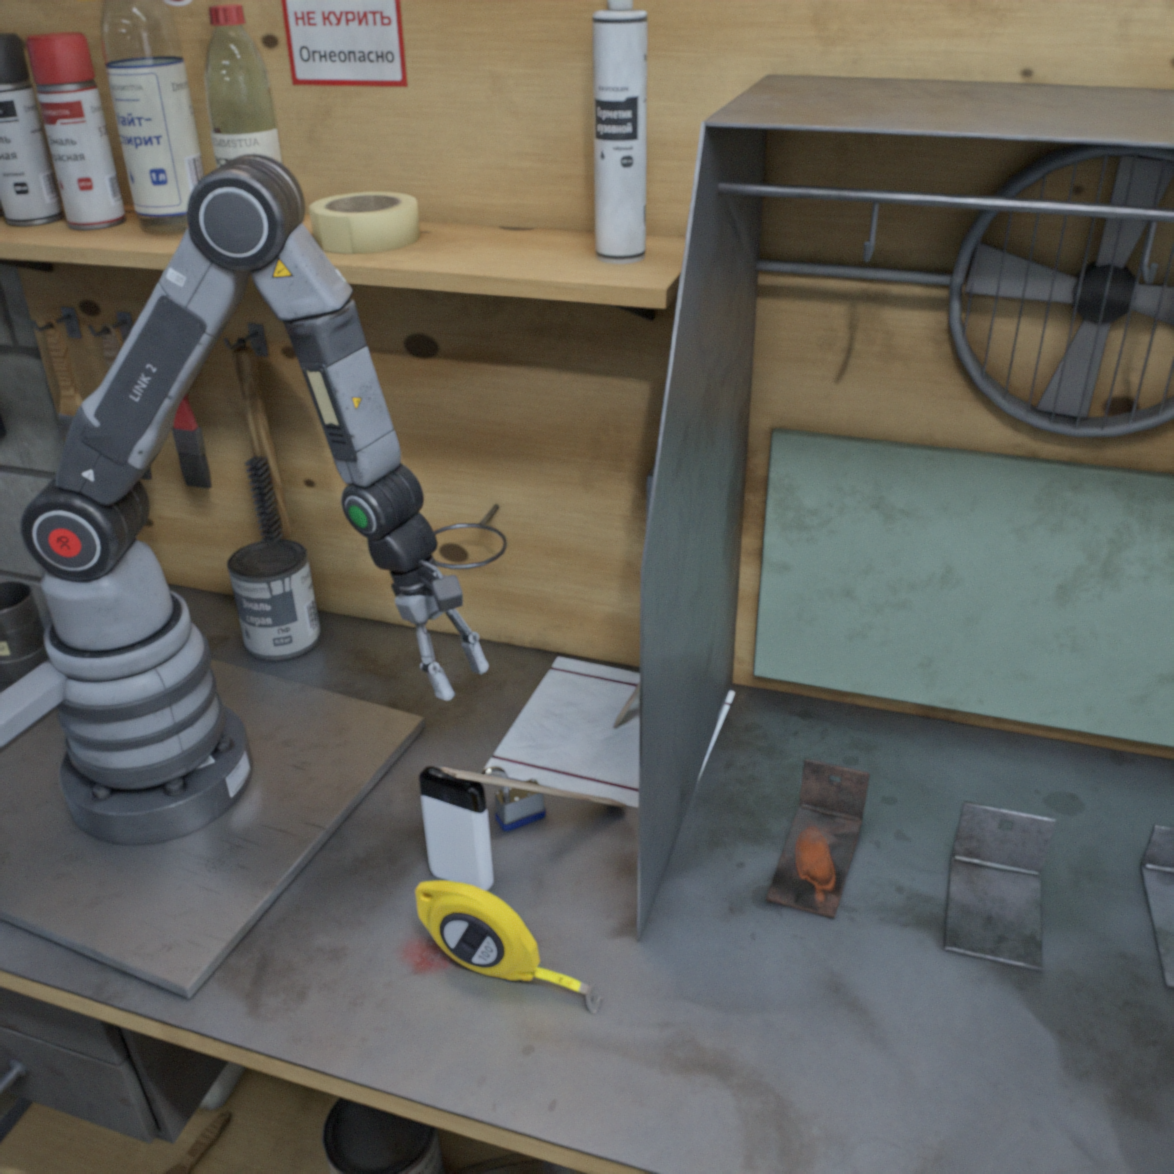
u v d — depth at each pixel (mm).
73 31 1255
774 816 1224
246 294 1364
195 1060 1232
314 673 1469
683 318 857
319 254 948
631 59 984
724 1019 1003
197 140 1197
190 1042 1017
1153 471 1124
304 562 1462
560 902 1125
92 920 1093
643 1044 983
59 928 1084
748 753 1315
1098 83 969
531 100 1135
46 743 1328
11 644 1434
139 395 981
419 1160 1408
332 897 1136
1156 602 1178
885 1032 987
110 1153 1591
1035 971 1038
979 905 1103
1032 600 1222
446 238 1174
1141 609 1187
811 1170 880
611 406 1285
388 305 1309
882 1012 1005
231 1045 996
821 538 1266
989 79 995
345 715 1365
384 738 1326
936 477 1185
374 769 1279
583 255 1106
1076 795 1241
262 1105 1655
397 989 1038
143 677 1117
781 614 1334
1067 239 1042
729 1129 912
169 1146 1600
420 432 1387
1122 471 1124
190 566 1635
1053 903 1108
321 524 1514
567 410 1306
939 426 1175
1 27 1281
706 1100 935
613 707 1394
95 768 1154
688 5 1043
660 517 884
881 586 1273
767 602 1332
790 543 1282
